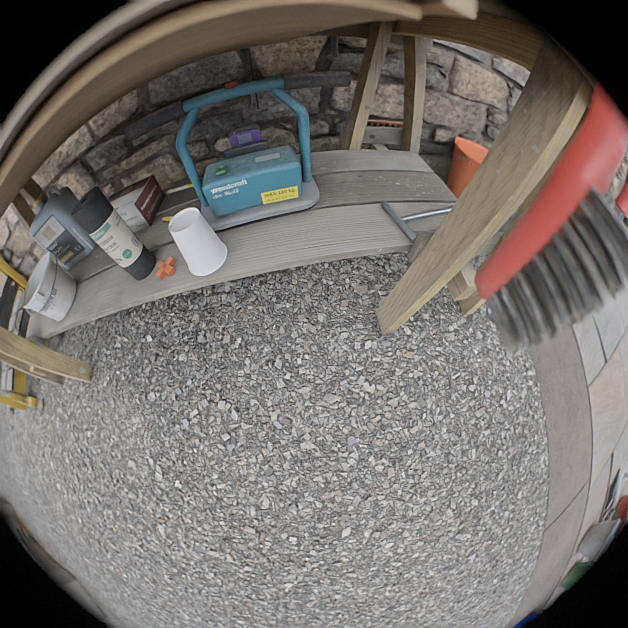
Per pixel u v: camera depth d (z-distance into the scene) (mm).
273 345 626
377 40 244
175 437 523
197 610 227
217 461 503
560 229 75
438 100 550
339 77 242
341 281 699
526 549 261
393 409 549
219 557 372
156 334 645
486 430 503
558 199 66
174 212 495
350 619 253
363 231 440
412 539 395
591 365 529
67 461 423
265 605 288
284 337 629
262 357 614
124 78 61
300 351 618
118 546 310
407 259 731
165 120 232
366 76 366
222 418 550
